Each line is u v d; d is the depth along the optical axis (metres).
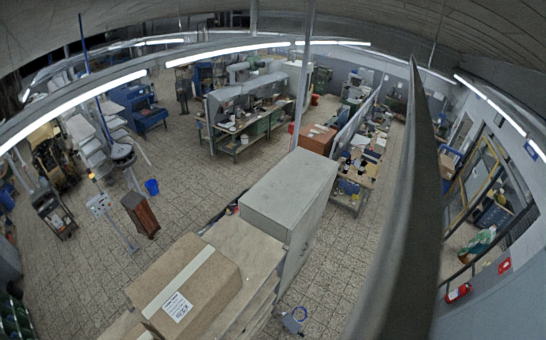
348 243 3.465
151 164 4.662
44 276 2.151
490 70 2.708
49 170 3.021
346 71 8.172
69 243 2.791
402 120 7.929
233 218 1.401
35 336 1.260
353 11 4.311
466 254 3.092
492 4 0.588
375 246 3.430
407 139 0.360
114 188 3.976
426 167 0.232
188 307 0.725
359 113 4.227
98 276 2.516
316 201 1.660
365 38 6.859
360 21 6.381
